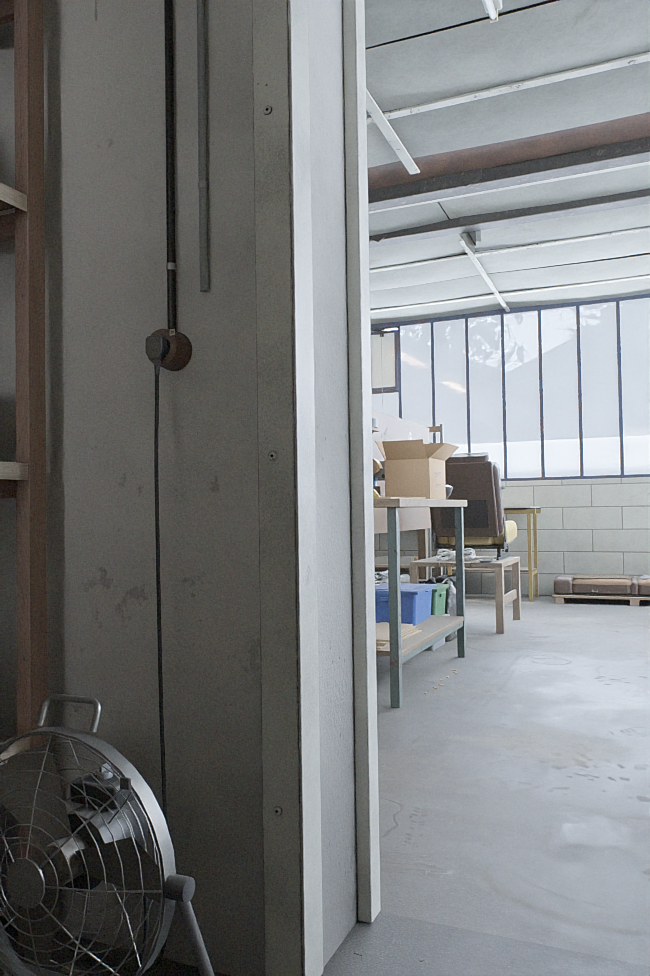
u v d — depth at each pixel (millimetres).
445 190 4714
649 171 4531
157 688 1420
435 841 1878
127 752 1444
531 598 6616
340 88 1554
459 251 5826
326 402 1446
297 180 1339
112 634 1463
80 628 1494
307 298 1364
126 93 1476
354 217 1553
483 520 5165
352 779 1516
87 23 1517
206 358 1392
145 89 1458
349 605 1525
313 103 1427
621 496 6801
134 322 1457
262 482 1334
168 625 1413
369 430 1570
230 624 1361
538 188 4766
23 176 1451
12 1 1487
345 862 1472
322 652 1399
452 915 1535
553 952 1402
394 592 3154
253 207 1360
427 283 6653
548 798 2143
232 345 1371
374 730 1550
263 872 1318
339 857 1446
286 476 1315
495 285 6607
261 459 1335
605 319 6926
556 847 1834
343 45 1570
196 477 1395
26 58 1454
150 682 1426
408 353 7655
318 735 1358
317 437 1403
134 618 1443
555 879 1676
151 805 1069
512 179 4572
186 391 1408
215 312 1387
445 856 1796
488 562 5036
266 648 1324
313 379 1379
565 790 2201
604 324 6928
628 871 1708
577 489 6950
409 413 7638
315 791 1341
